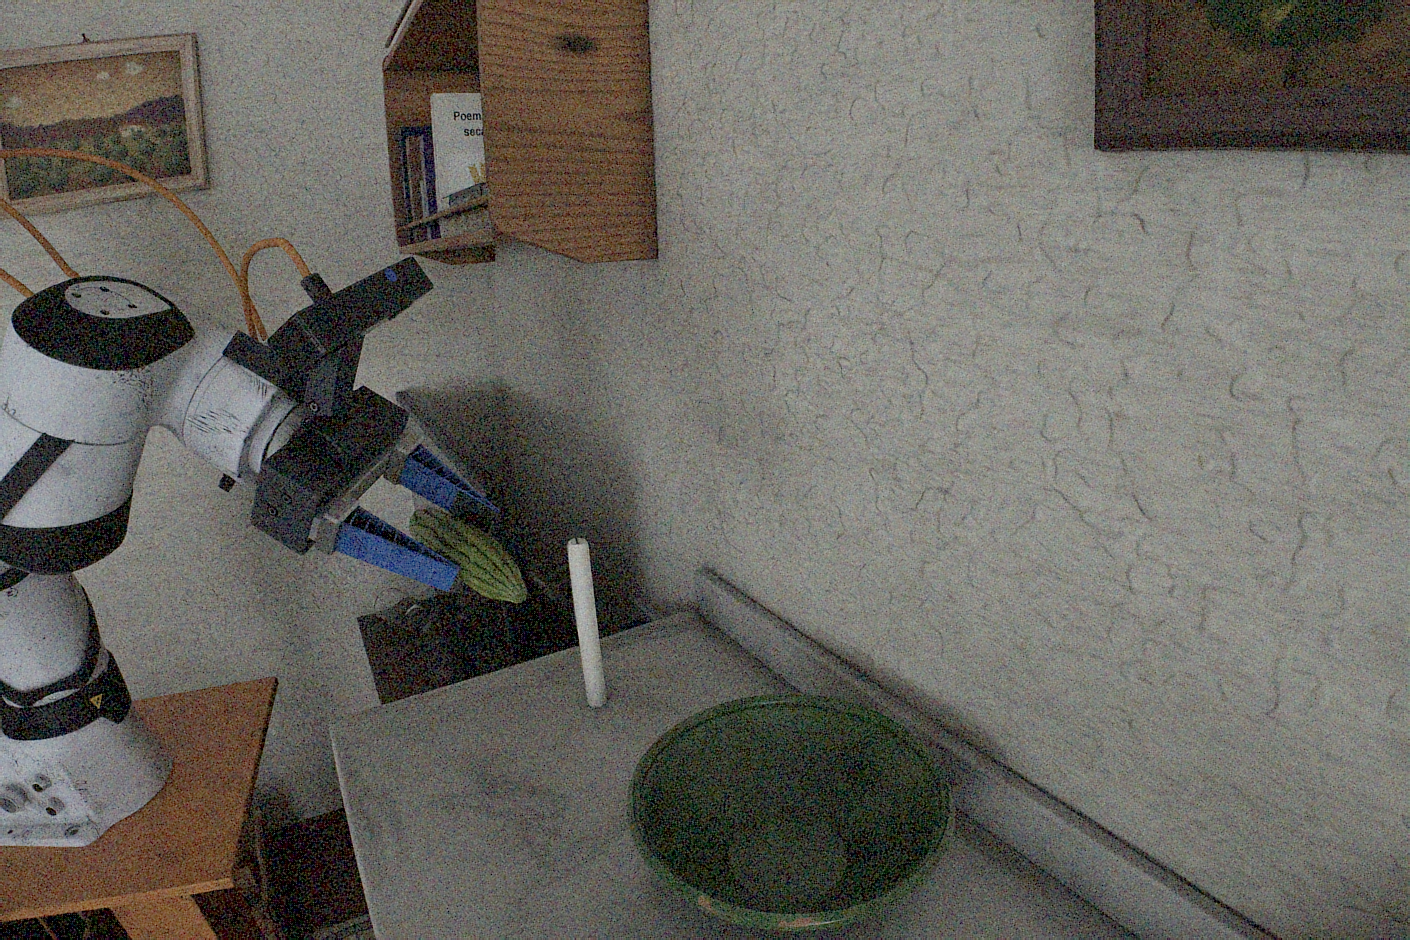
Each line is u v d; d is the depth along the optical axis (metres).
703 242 0.747
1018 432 0.467
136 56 0.964
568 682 0.769
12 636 0.466
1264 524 0.331
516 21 0.657
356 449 0.415
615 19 0.711
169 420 0.387
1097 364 0.403
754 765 0.581
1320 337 0.286
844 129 0.534
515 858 0.531
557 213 0.751
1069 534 0.447
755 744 0.588
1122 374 0.390
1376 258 0.254
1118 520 0.413
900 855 0.467
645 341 0.912
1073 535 0.445
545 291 1.193
